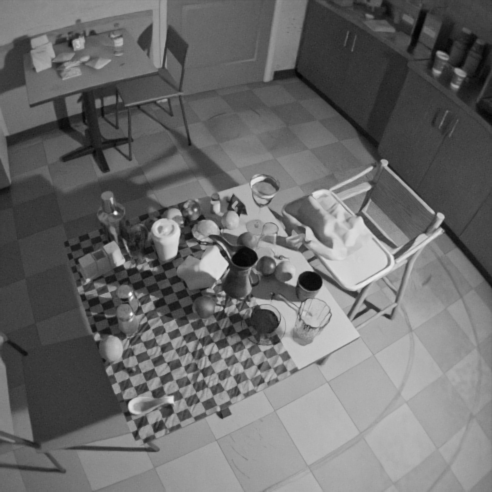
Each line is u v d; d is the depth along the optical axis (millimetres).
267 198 1292
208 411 1053
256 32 3087
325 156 2948
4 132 2609
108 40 2331
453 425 1789
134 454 1595
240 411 1774
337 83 3109
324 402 1835
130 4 2383
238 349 1176
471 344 2092
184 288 1283
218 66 3182
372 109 2875
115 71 2076
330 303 1306
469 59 2160
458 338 2110
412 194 1545
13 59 2223
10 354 1785
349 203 2668
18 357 1784
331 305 1301
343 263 1407
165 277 1300
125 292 1123
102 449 1587
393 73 2545
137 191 2537
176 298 1258
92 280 1262
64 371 1342
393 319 2128
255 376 1129
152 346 1151
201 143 2890
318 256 1407
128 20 2468
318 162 2895
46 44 2054
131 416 1018
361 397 1863
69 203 2421
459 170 2252
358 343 2045
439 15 2370
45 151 2703
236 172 2733
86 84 1975
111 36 2255
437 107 2224
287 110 3276
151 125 2974
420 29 2557
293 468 1631
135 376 1089
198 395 1078
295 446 1695
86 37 2363
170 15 2605
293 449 1685
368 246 1467
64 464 1514
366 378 1927
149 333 1175
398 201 1629
